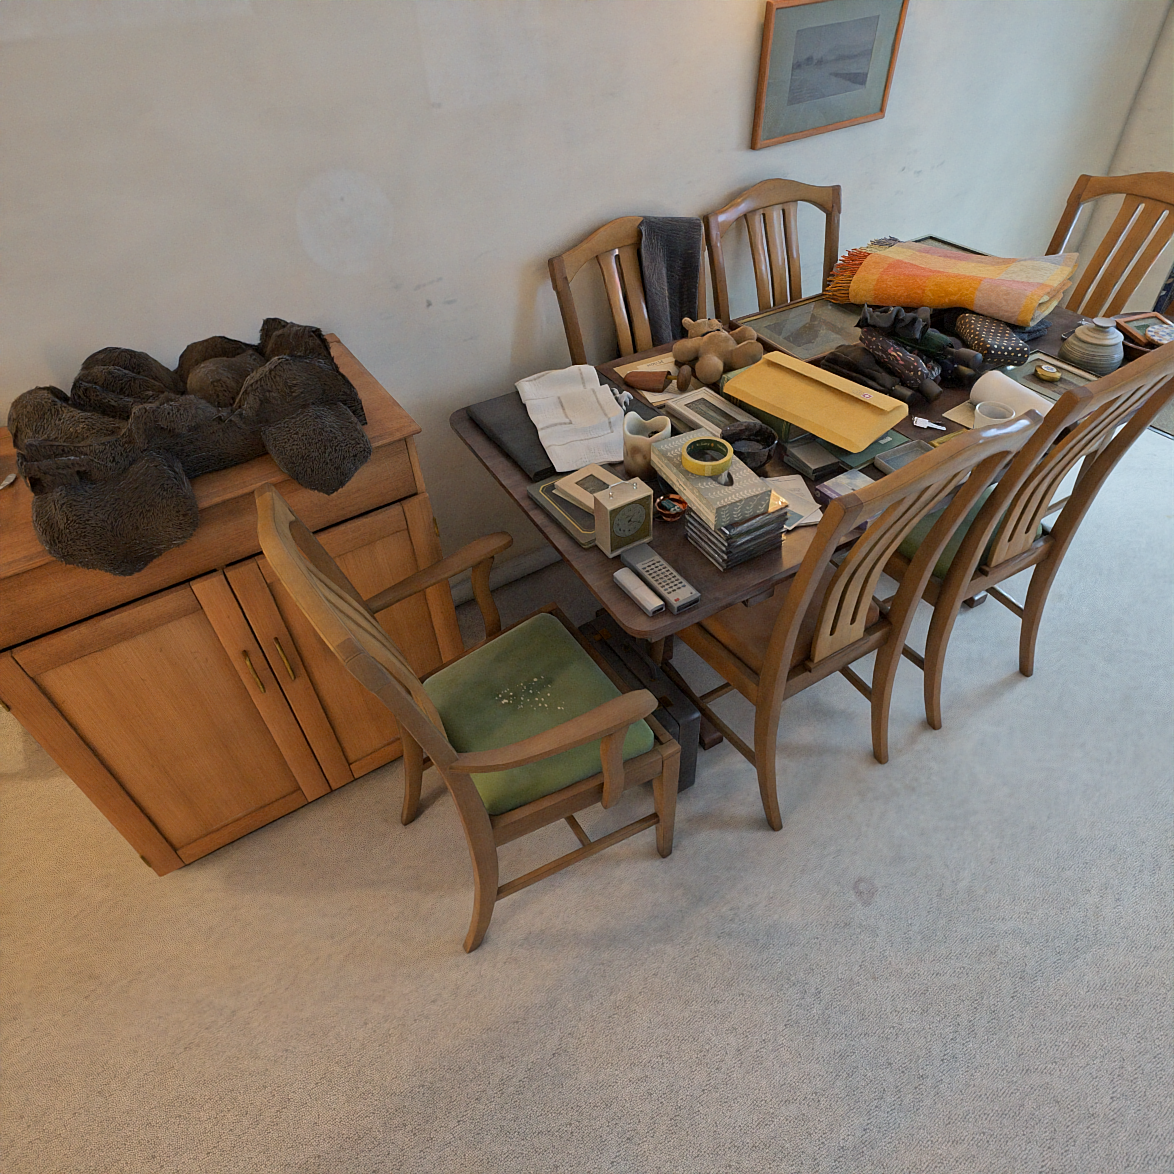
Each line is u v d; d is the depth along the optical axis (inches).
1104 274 85.60
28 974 67.06
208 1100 59.41
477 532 93.35
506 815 56.85
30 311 57.42
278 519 45.81
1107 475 69.93
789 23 76.24
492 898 62.18
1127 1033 59.62
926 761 78.09
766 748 67.48
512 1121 57.43
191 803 66.46
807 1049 59.91
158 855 67.52
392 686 41.13
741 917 67.58
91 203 55.74
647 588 54.30
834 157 90.00
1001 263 81.08
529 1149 56.12
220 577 55.41
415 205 67.88
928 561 62.51
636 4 68.23
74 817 78.27
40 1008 64.95
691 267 82.55
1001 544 70.95
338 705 69.20
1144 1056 58.45
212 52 54.57
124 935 69.14
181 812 66.43
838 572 57.45
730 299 93.86
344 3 57.02
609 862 71.90
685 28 71.82
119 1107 59.36
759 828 73.65
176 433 50.91
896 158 95.32
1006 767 77.13
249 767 67.69
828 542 48.04
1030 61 98.19
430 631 70.11
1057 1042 59.41
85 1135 58.13
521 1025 62.16
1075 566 97.66
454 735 60.79
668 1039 60.89
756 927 66.89
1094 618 91.08
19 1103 59.90
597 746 59.22
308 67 58.06
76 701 55.15
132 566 50.76
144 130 55.00
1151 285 122.03
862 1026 60.88
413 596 66.62
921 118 93.79
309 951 67.30
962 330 74.56
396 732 75.46
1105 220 123.89
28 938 69.38
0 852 75.80
